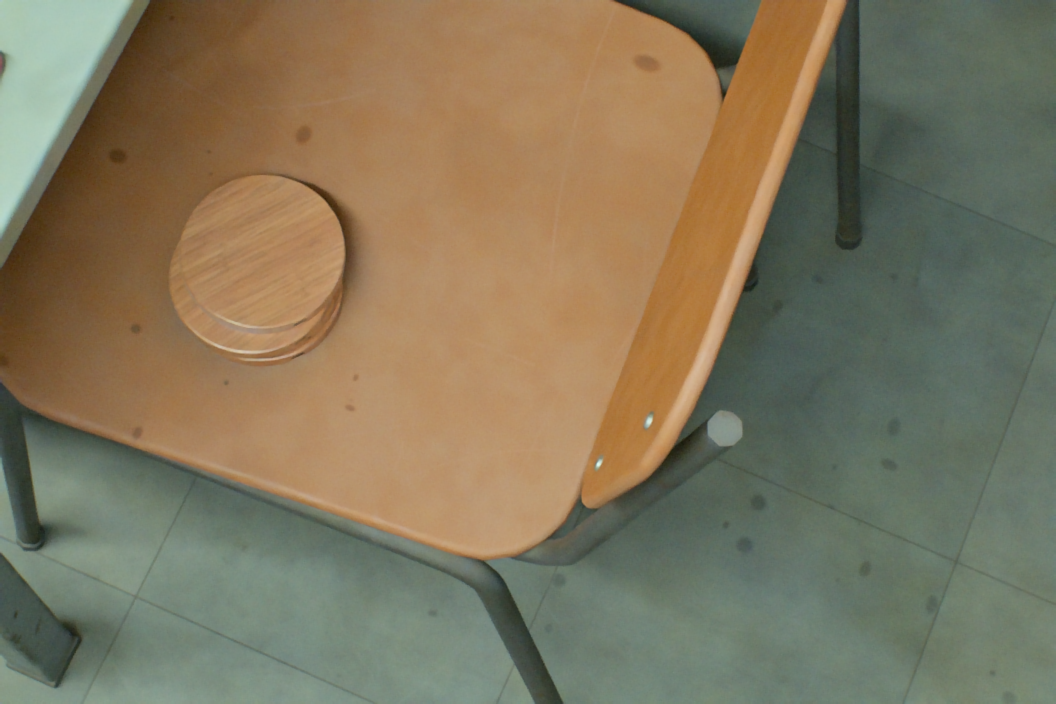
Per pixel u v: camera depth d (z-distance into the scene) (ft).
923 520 5.807
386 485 4.240
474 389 4.313
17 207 3.381
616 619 5.674
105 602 5.612
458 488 4.247
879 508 5.810
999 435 5.895
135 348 4.300
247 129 4.462
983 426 5.900
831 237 6.051
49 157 3.425
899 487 5.832
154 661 5.571
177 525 5.687
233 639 5.601
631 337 4.367
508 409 4.304
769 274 6.005
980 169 6.142
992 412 5.914
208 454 4.240
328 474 4.241
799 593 5.724
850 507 5.806
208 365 4.297
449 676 5.602
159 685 5.553
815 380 5.915
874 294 6.004
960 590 5.751
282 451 4.250
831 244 6.044
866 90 6.201
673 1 6.255
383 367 4.316
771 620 5.697
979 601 5.745
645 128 4.513
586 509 5.763
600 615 5.675
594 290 4.393
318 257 4.230
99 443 5.745
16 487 5.021
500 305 4.372
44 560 5.638
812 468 5.835
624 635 5.662
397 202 4.430
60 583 5.621
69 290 4.330
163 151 4.436
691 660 5.651
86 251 4.358
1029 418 5.915
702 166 3.816
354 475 4.243
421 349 4.333
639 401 3.389
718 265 3.195
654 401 3.245
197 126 4.458
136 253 4.363
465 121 4.495
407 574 5.680
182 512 5.699
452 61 4.537
